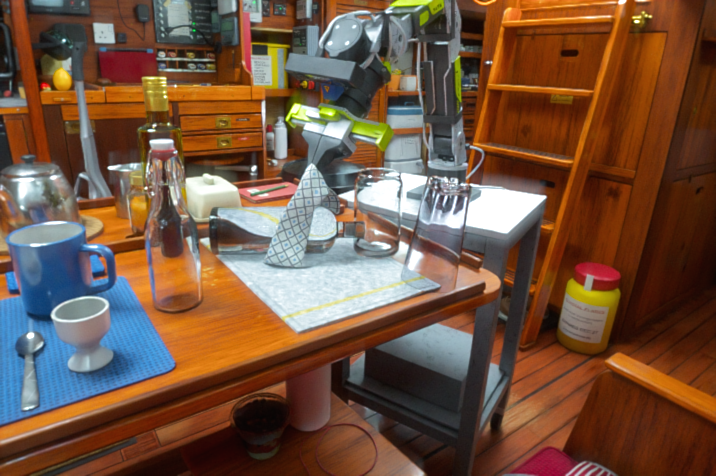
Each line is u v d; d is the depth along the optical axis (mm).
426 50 930
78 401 409
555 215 2015
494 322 971
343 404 888
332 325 551
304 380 770
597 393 711
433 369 1165
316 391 783
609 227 1828
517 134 2098
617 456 700
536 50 1947
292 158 3047
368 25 709
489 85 1931
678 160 1684
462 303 620
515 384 1627
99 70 2252
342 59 639
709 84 1649
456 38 917
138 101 1861
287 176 2083
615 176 1772
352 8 2706
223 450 769
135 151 1921
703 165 1855
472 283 674
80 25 2117
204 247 767
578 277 1775
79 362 445
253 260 713
